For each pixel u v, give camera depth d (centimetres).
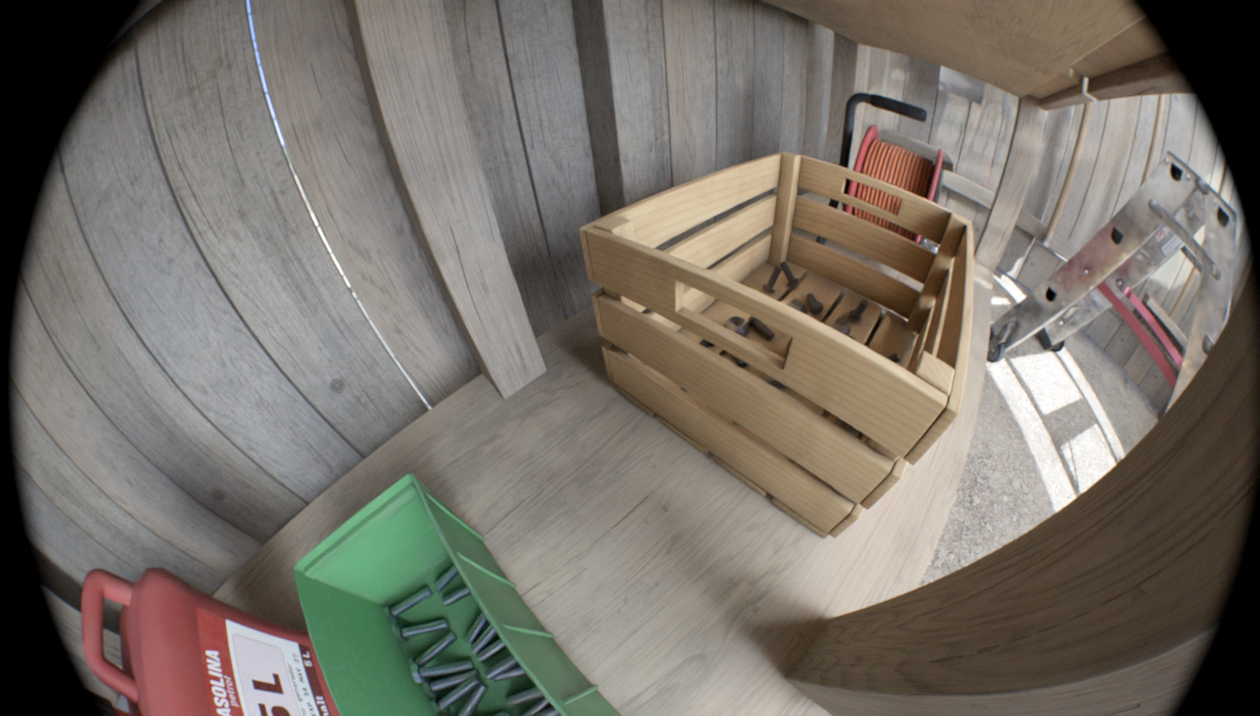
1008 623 5.7
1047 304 47.4
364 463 39.0
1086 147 35.6
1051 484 43.9
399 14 13.1
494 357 39.9
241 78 10.7
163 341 15.9
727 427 30.9
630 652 25.1
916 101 86.8
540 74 35.6
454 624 26.3
